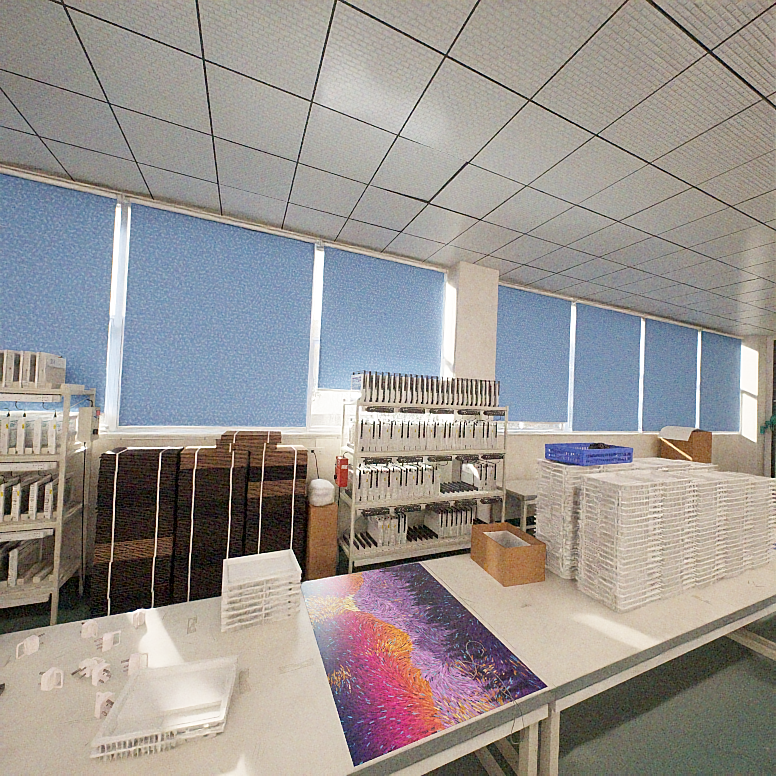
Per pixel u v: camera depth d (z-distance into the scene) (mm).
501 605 1875
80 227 3009
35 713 1144
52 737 1069
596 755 1779
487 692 1302
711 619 1829
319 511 3281
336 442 4002
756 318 6352
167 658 1404
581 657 1509
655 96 1965
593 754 1784
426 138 2351
